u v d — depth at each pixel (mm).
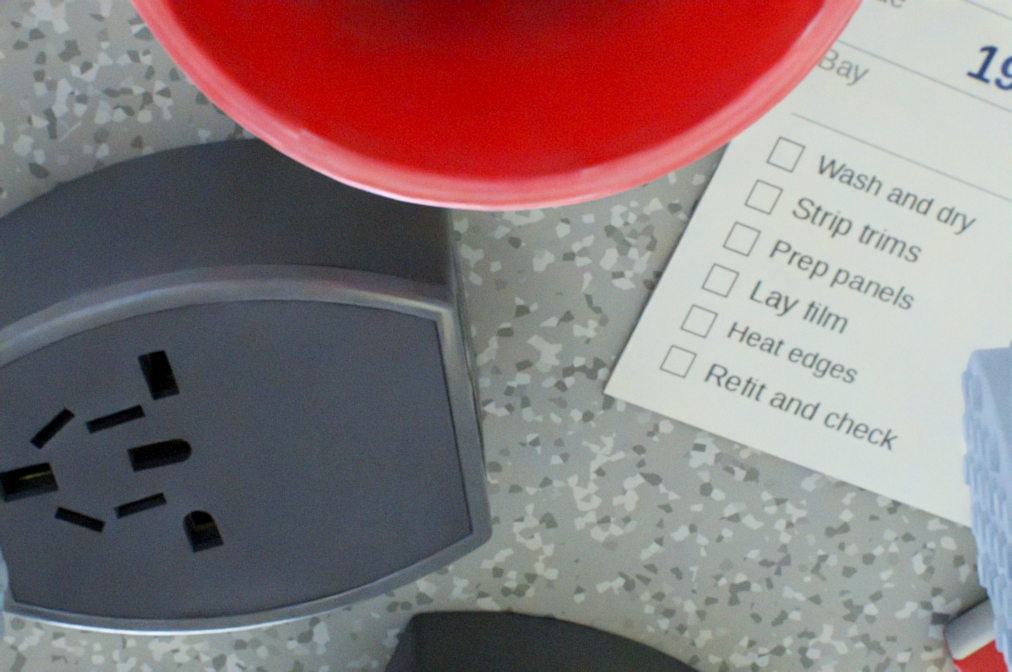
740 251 467
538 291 469
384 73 372
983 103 456
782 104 454
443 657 484
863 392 481
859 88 454
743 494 490
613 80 371
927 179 462
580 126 364
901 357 478
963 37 451
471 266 466
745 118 353
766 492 491
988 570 215
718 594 500
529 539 492
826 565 498
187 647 499
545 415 481
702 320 472
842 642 506
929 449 487
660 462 486
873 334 475
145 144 453
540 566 495
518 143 362
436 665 481
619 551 495
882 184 462
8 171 453
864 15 448
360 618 498
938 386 481
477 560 494
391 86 369
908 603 503
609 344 475
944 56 452
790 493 491
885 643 507
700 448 486
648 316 471
